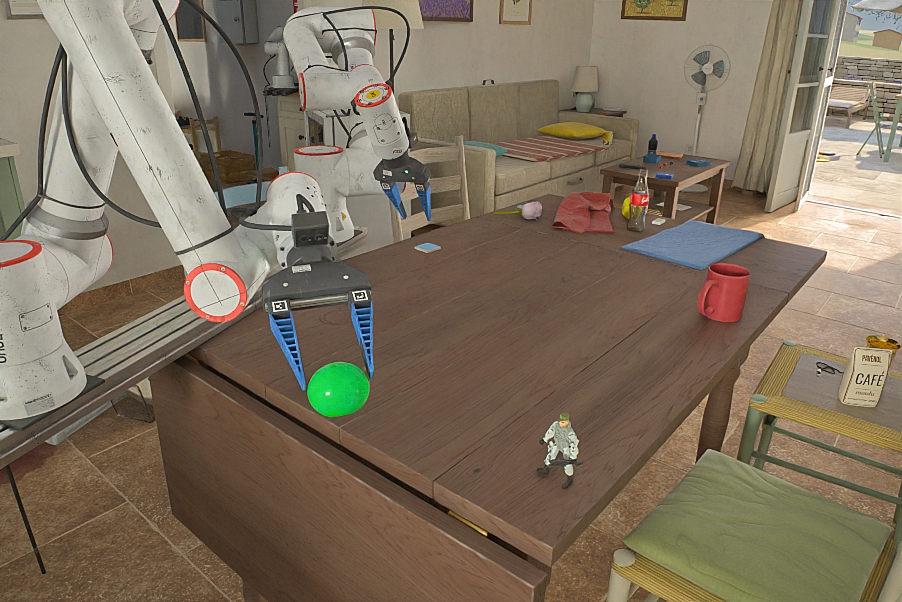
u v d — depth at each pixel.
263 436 1.011
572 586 1.598
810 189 5.738
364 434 0.911
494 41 4.991
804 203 5.260
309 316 1.273
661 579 1.051
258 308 1.301
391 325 1.241
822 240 4.312
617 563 1.087
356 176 1.522
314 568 1.021
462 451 0.878
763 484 1.209
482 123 4.854
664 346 1.175
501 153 4.357
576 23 5.815
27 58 2.637
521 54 5.303
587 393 1.021
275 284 0.782
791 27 4.848
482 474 0.833
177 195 0.763
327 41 1.646
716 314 1.277
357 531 0.906
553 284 1.449
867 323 3.074
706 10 5.347
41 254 0.844
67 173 0.879
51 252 0.889
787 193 5.085
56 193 0.890
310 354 1.128
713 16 5.326
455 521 0.800
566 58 5.840
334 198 1.528
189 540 1.716
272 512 1.063
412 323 1.251
